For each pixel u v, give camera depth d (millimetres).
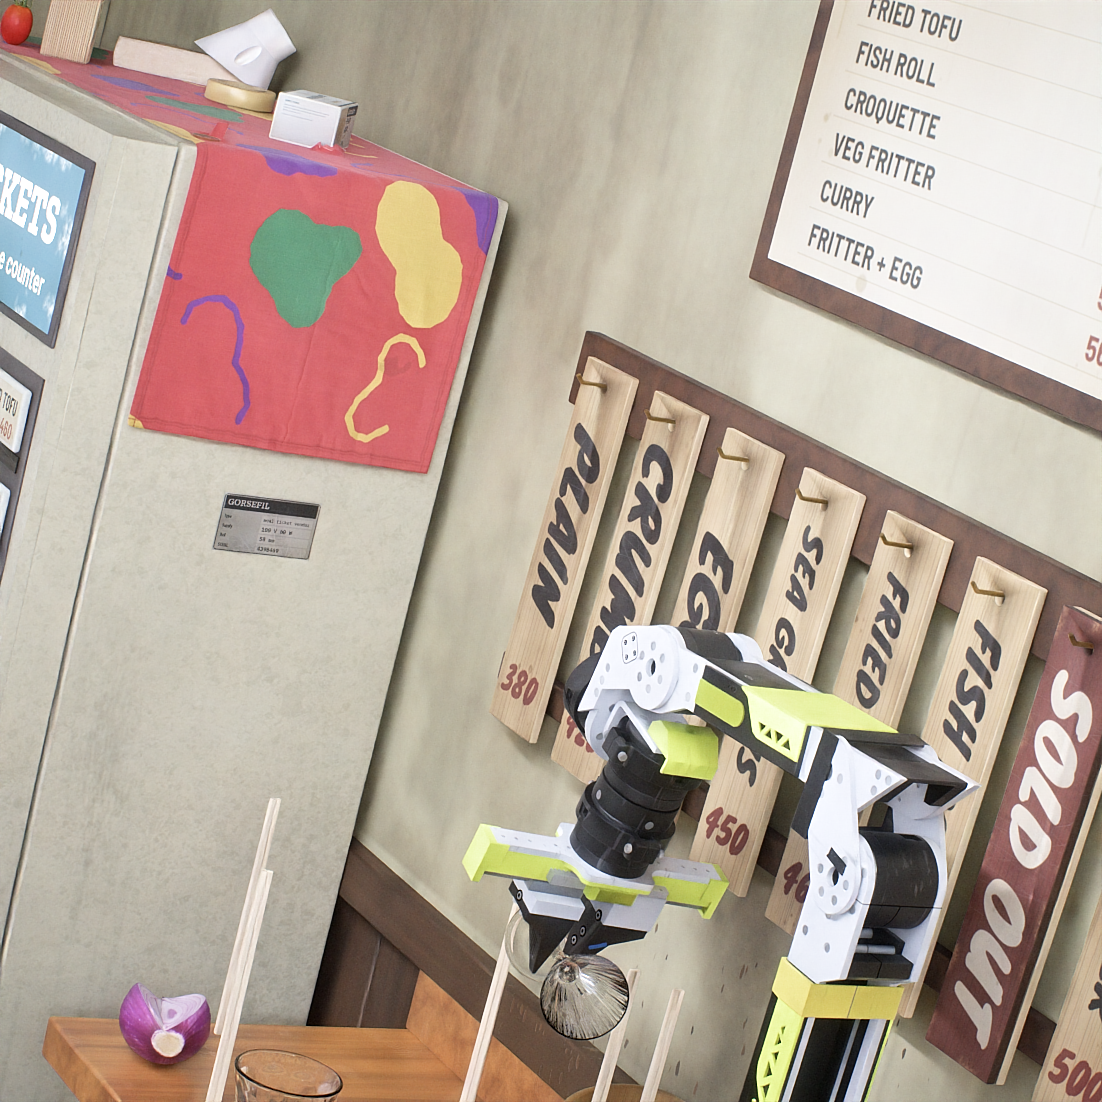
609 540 2477
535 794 2529
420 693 2702
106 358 2488
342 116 2647
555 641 2470
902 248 2174
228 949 2705
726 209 2388
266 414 2562
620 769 2065
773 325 2320
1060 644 1962
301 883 2721
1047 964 1988
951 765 2048
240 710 2640
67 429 2490
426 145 2798
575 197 2575
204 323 2512
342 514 2632
